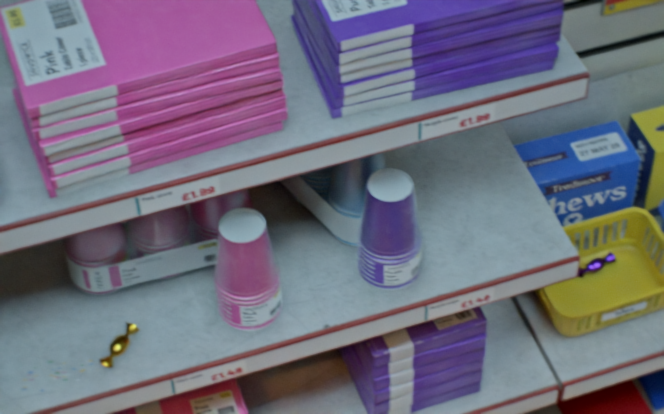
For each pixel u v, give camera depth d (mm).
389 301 1868
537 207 1968
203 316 1858
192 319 1855
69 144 1562
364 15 1625
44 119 1537
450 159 2029
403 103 1701
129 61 1559
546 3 1663
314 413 2095
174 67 1551
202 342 1831
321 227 1952
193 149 1643
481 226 1948
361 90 1661
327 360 2156
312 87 1721
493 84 1719
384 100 1687
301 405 2105
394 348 1969
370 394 2039
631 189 2248
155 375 1799
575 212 2246
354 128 1676
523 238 1933
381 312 1857
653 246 2232
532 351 2159
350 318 1852
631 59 2209
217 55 1562
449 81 1695
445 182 2001
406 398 2051
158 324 1851
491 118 1724
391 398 2037
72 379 1797
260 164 1650
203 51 1567
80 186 1617
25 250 1936
